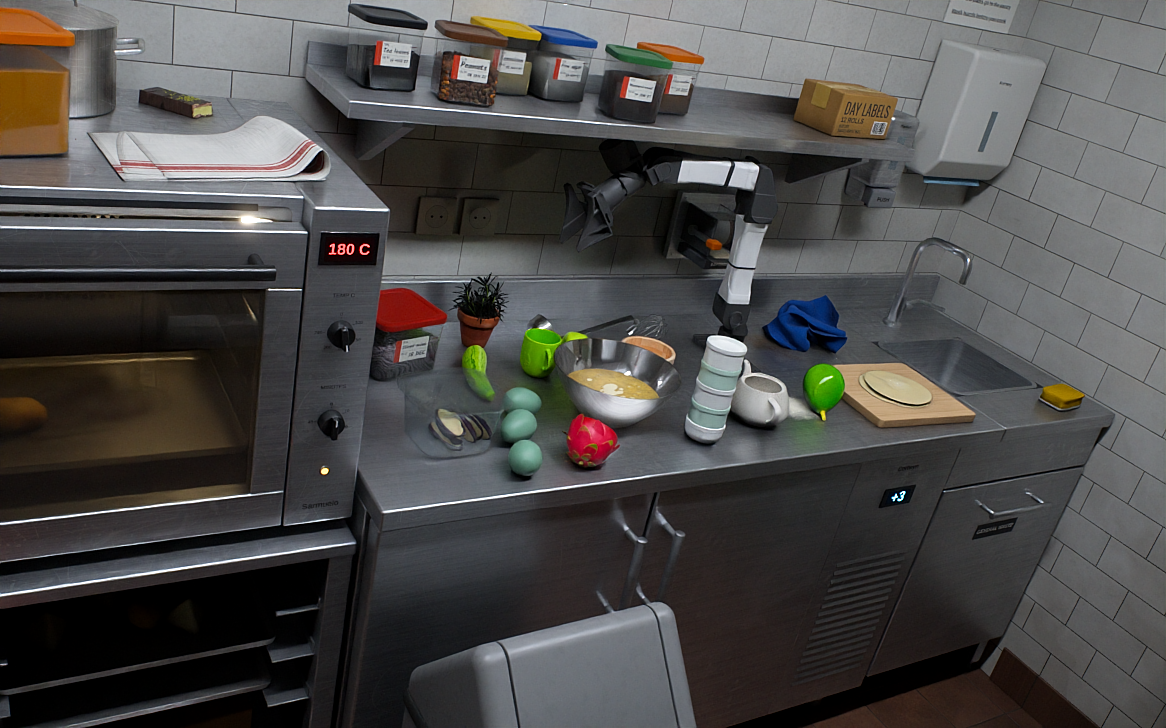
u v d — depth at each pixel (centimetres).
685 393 215.1
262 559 154.3
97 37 146.2
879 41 250.3
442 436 175.6
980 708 281.8
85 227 122.8
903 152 233.7
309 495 157.1
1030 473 253.0
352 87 173.1
